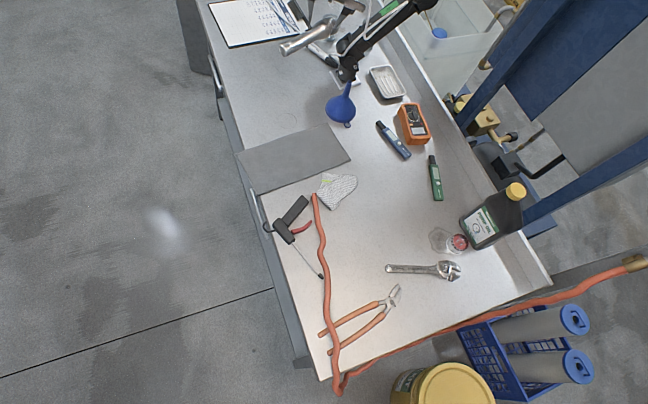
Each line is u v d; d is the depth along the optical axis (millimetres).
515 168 1285
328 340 822
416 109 1144
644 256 674
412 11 968
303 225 938
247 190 1727
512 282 964
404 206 1014
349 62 1075
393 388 1602
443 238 989
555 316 1407
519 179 1328
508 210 845
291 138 1045
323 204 975
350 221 965
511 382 1492
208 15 1222
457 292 925
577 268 884
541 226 1518
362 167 1049
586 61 817
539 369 1408
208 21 1209
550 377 1371
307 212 956
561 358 1317
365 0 1394
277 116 1081
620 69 758
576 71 843
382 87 1199
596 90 812
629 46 733
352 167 1043
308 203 957
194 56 2119
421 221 1001
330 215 963
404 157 1077
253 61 1163
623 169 764
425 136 1095
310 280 877
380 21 901
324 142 1059
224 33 1191
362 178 1032
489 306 923
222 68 1129
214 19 1214
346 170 1035
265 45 1203
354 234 950
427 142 1131
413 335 859
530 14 914
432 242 978
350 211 979
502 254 997
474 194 1072
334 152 1048
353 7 829
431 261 952
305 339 821
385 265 926
